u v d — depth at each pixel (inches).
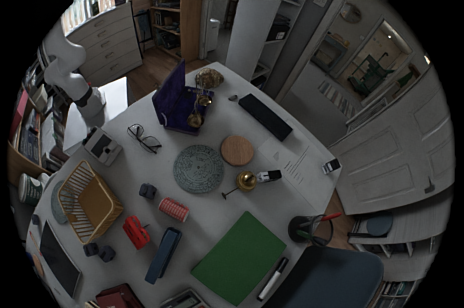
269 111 18.74
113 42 36.02
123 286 8.04
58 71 8.71
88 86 16.99
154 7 39.33
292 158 17.60
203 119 15.47
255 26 25.87
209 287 10.05
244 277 10.93
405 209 26.06
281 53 39.72
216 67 21.91
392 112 23.65
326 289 9.90
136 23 44.49
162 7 38.90
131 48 45.63
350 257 11.24
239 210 13.98
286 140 18.51
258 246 12.29
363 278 7.45
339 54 78.59
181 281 10.32
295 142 18.73
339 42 64.91
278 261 12.61
